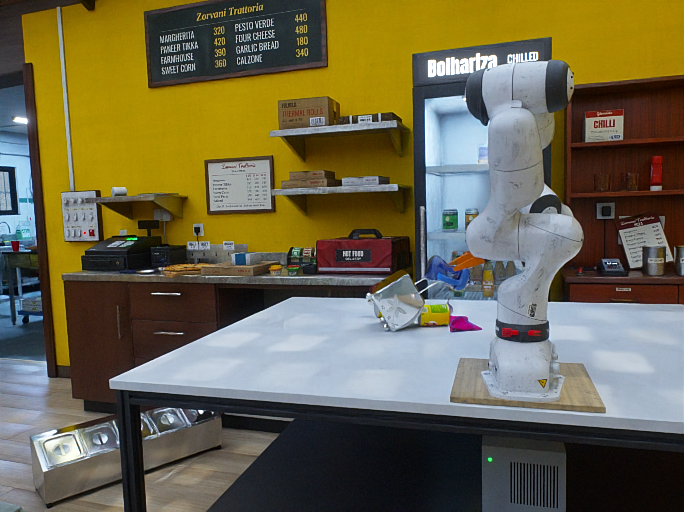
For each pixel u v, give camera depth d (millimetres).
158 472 2626
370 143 3244
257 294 3462
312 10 3259
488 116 1141
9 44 4068
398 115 3174
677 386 1230
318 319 2095
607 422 1074
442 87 2449
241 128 3511
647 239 2716
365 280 2703
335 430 2489
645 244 2710
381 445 2318
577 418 1089
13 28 4039
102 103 3844
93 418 3349
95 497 2410
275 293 3515
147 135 3748
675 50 2697
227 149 3558
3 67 4109
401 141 3151
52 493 2330
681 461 2097
